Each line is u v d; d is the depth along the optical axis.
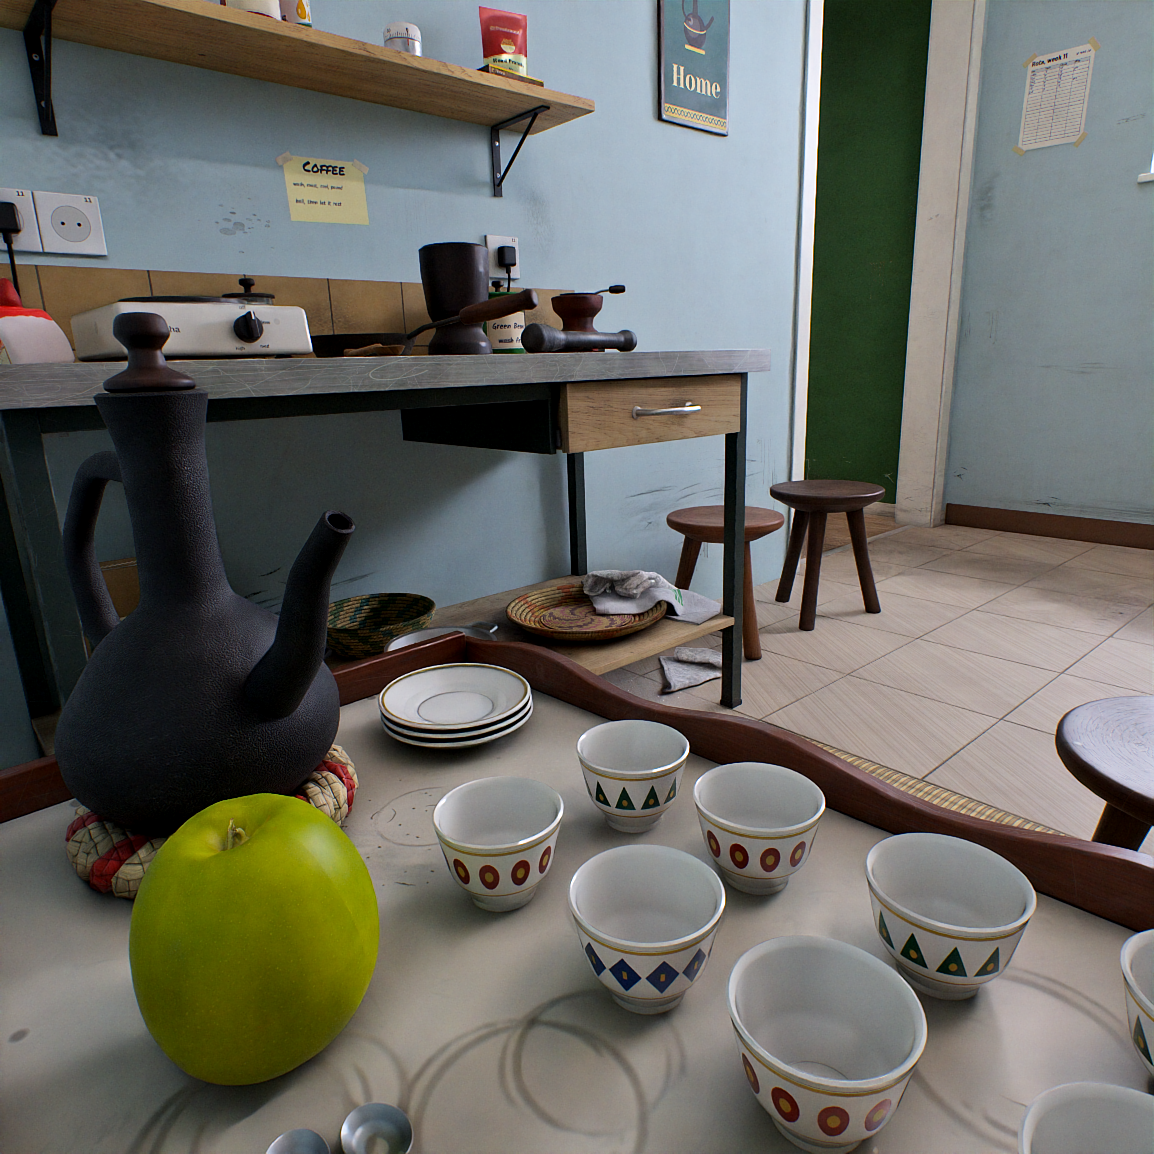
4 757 1.238
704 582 2.335
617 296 1.915
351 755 0.546
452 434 1.408
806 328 2.429
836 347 3.552
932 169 2.979
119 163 1.203
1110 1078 0.286
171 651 0.393
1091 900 0.369
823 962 0.294
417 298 1.561
